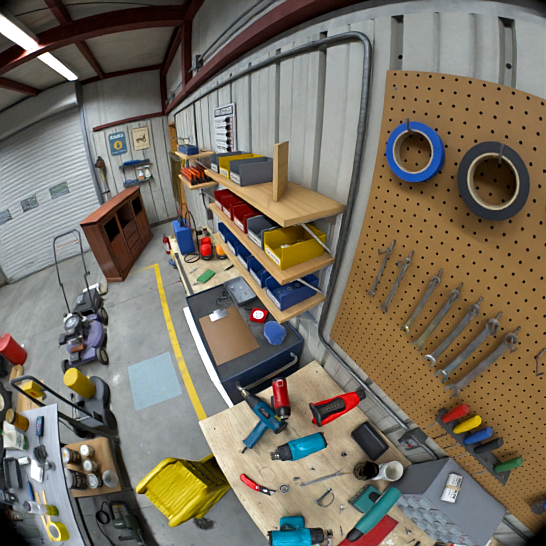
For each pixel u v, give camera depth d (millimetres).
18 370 1110
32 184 2076
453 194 287
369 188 474
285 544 242
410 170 346
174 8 870
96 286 2448
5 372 1004
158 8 801
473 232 274
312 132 562
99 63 1549
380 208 442
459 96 202
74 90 1641
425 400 436
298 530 290
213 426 712
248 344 1005
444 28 153
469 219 274
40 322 1836
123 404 1354
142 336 1998
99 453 832
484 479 212
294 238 711
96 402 1203
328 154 546
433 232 347
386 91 310
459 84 190
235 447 646
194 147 1270
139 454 1031
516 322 218
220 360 924
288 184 698
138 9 712
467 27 119
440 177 298
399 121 321
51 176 2288
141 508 657
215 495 700
